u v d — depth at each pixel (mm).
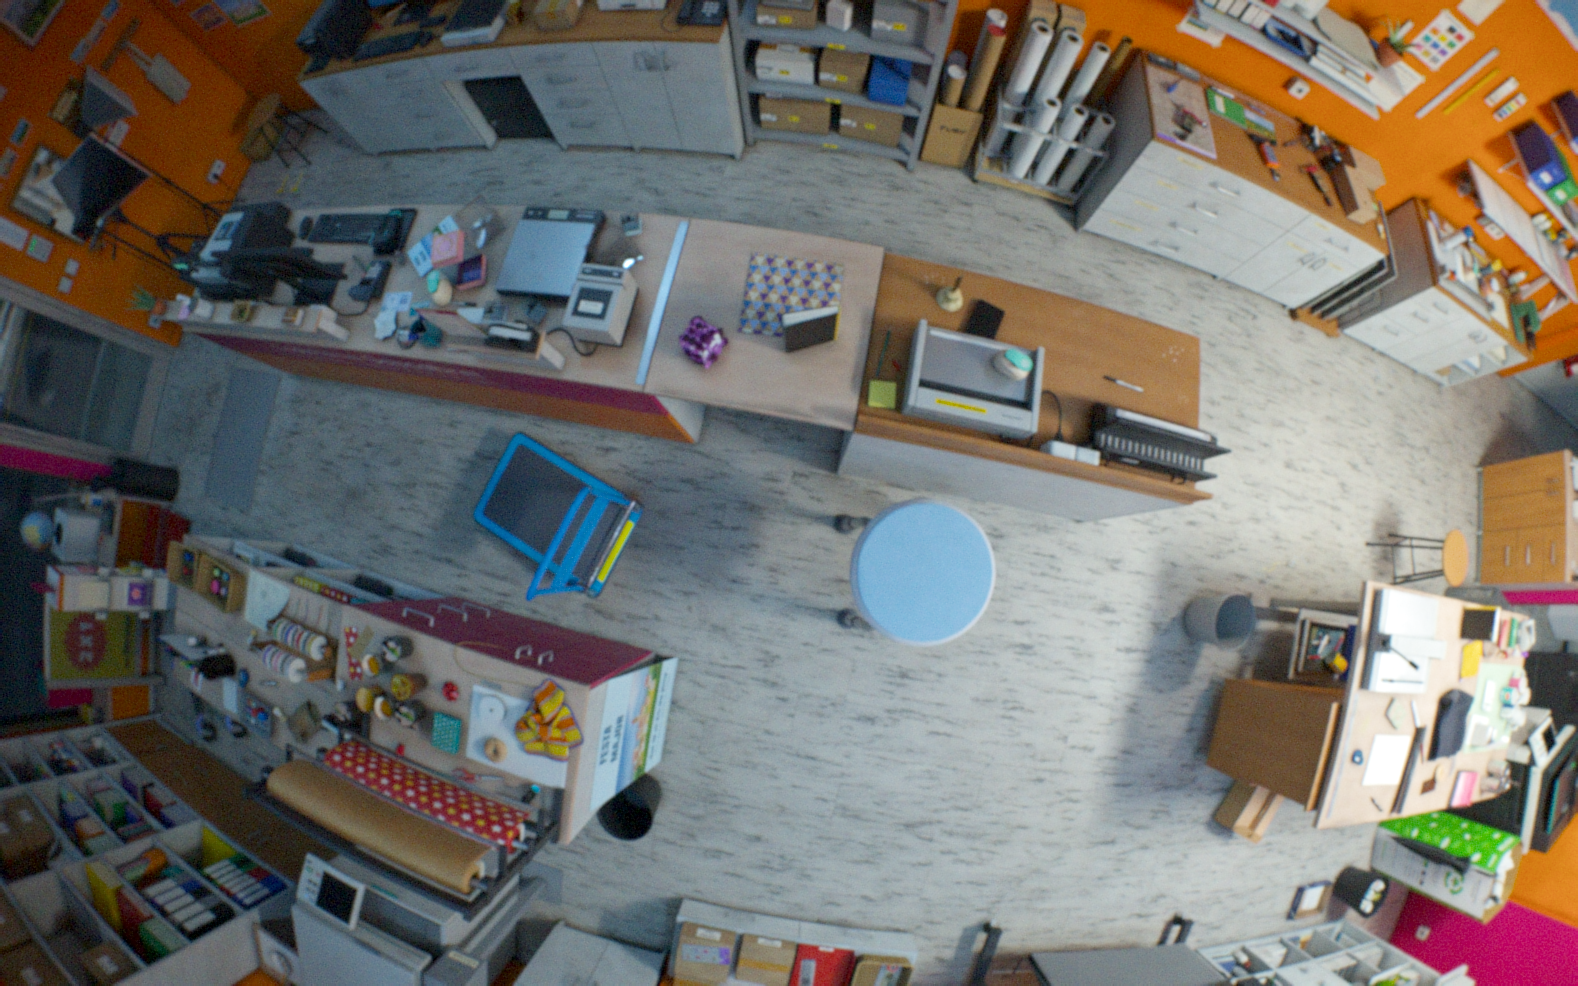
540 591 2023
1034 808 2497
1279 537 2622
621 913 2455
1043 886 2443
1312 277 2350
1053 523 2652
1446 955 1649
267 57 2401
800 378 1766
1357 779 1565
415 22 2077
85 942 841
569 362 1783
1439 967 1649
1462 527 2593
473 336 1601
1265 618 2574
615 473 2704
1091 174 2517
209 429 2781
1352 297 2386
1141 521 2646
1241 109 1941
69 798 1320
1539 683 2036
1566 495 1741
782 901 2462
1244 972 2133
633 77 2268
